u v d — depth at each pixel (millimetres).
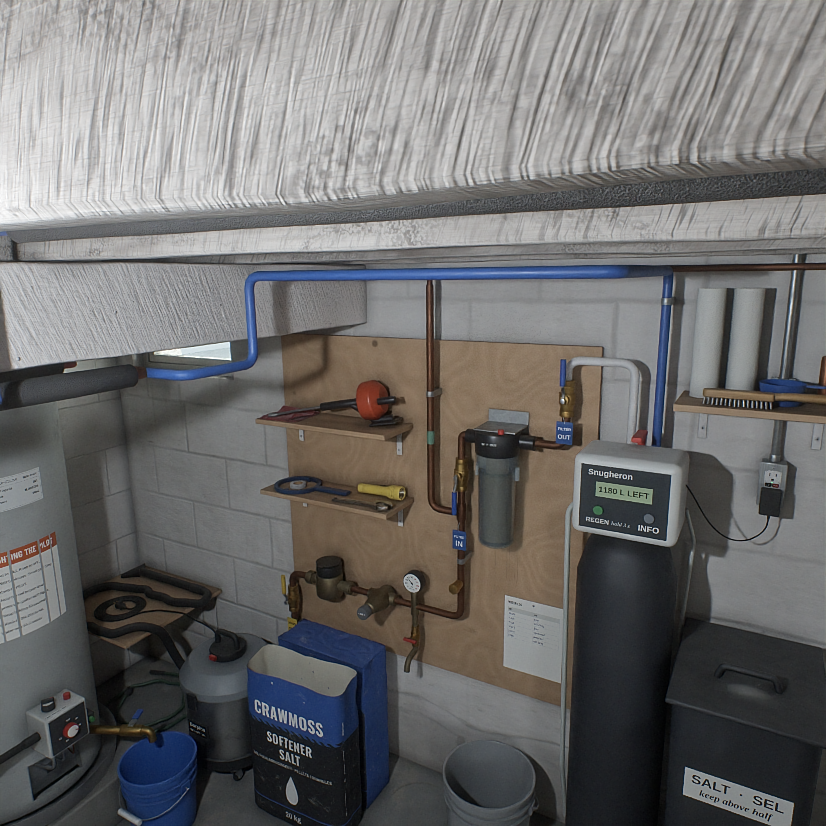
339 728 1849
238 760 2139
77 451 2513
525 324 1744
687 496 1623
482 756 1996
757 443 1520
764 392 1356
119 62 292
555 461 1759
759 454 1523
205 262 1525
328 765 1874
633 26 190
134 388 2607
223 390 2359
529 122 210
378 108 235
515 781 1961
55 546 1819
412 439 1974
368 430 1879
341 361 2049
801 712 1289
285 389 2187
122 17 286
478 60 214
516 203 533
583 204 511
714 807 1346
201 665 2146
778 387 1360
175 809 1927
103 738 2159
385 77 231
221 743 2119
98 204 321
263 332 1588
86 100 307
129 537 2762
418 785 2150
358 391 1895
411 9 221
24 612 1742
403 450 1998
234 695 2079
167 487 2626
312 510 2234
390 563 2110
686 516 1486
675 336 1563
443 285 1841
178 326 1357
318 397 2124
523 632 1912
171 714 2493
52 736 1752
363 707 1975
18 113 335
